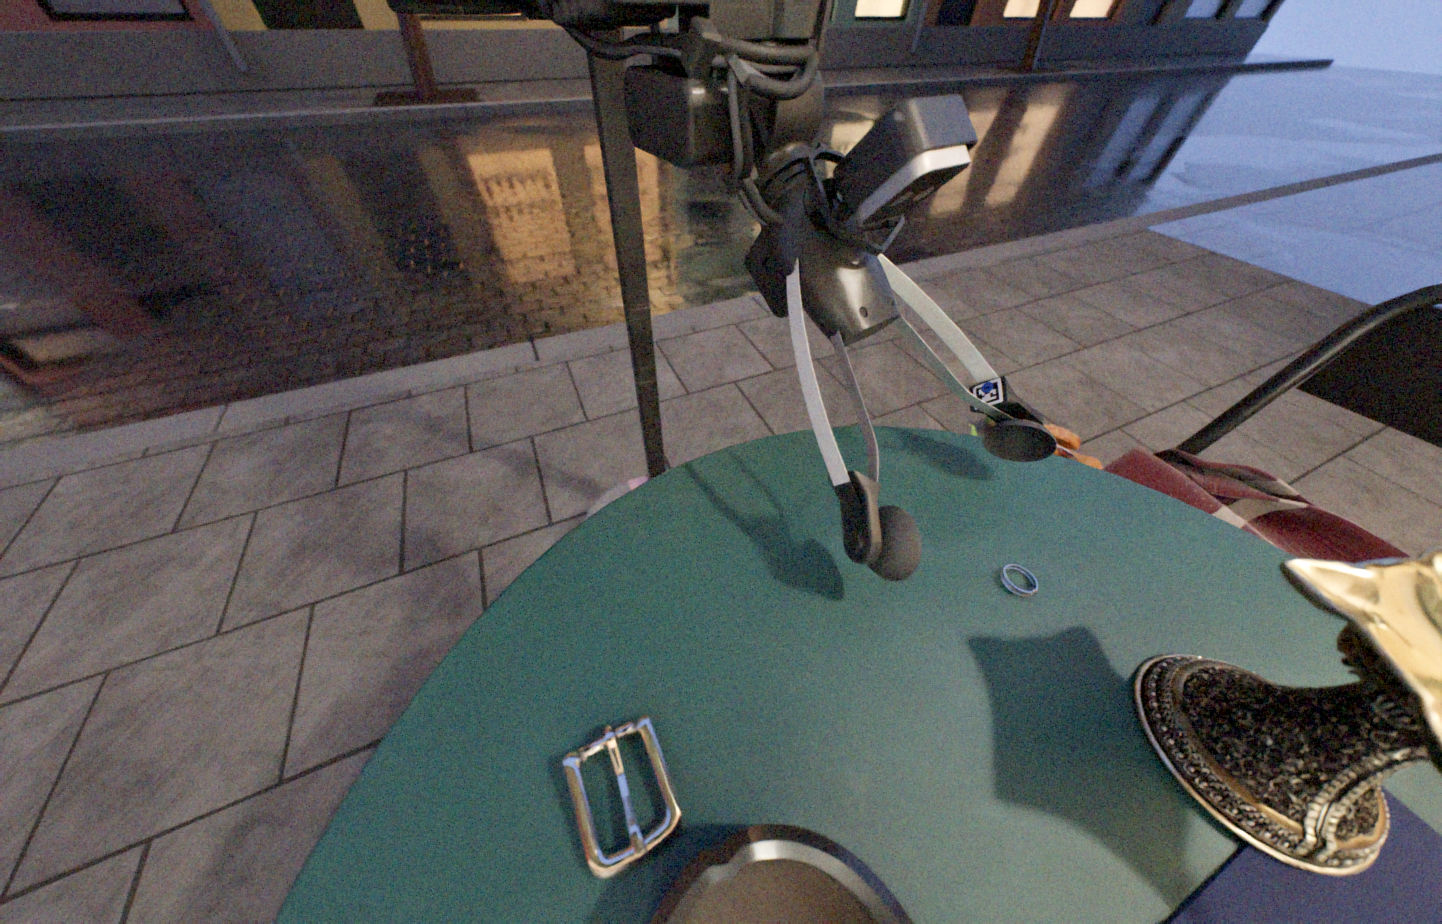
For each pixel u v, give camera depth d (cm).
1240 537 27.2
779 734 19.6
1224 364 164.0
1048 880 16.5
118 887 65.4
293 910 15.7
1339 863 16.2
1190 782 18.2
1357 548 50.5
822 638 22.5
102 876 66.1
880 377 155.3
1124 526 27.6
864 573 25.1
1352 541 50.6
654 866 16.6
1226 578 25.2
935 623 23.2
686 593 24.1
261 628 91.8
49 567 100.6
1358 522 114.9
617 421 137.4
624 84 24.0
